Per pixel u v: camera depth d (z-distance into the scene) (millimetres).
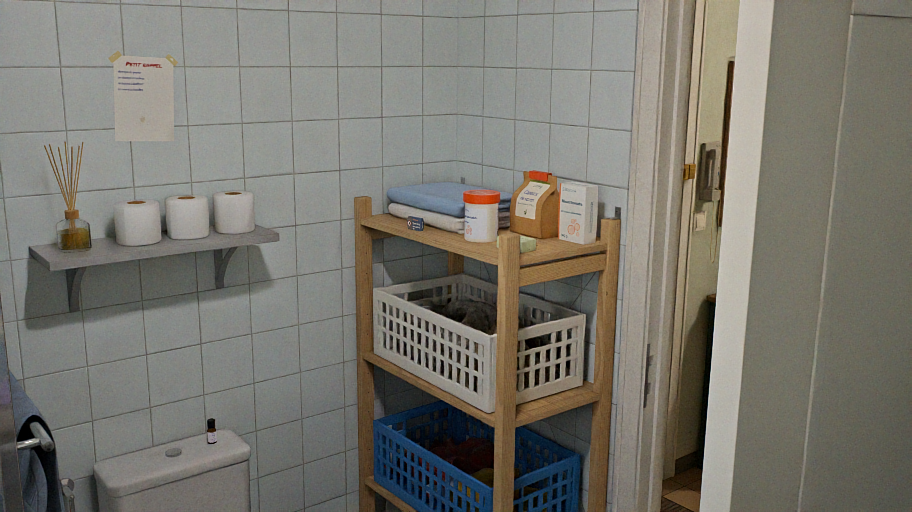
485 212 2241
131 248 2068
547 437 2638
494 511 2224
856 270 1005
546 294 2559
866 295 1029
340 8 2471
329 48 2473
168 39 2195
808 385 991
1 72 1981
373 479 2752
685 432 3907
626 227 2283
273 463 2611
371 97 2587
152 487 2192
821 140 915
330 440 2723
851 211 976
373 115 2602
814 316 972
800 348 967
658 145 2167
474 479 2320
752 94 859
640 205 2225
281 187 2461
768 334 926
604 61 2264
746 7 852
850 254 991
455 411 2886
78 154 2006
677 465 3895
